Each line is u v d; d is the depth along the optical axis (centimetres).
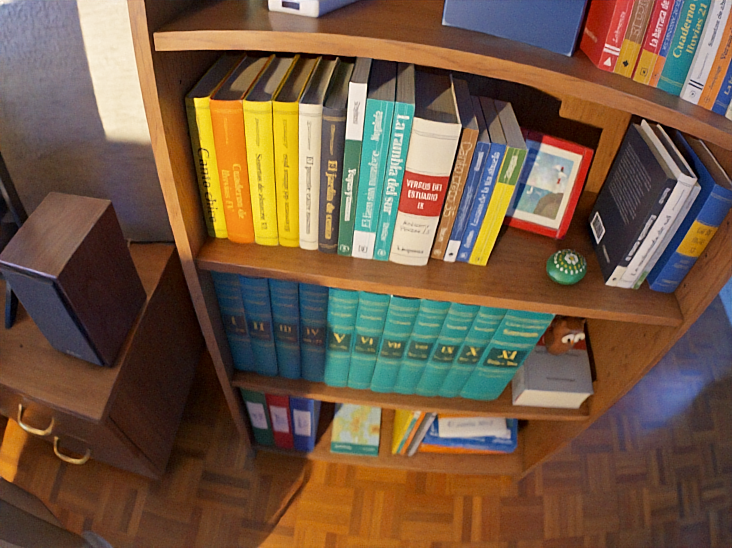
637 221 48.3
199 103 43.6
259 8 38.1
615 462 108.1
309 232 55.1
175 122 43.1
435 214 50.2
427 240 53.2
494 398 77.9
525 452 102.7
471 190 48.6
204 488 102.9
